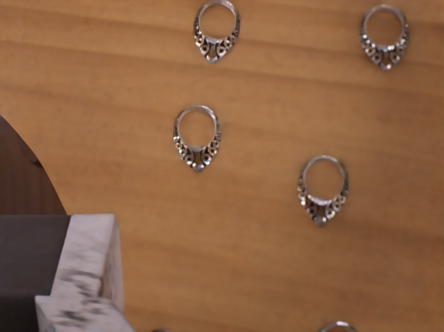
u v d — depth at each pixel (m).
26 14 0.224
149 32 0.215
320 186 0.197
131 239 0.203
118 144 0.210
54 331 0.088
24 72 0.220
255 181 0.200
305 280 0.192
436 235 0.188
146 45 0.214
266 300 0.193
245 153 0.202
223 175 0.202
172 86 0.210
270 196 0.199
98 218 0.105
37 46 0.221
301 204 0.196
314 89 0.203
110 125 0.211
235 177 0.201
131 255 0.202
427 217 0.190
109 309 0.090
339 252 0.192
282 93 0.204
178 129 0.206
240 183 0.201
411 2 0.203
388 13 0.203
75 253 0.099
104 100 0.213
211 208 0.201
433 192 0.191
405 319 0.185
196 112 0.207
